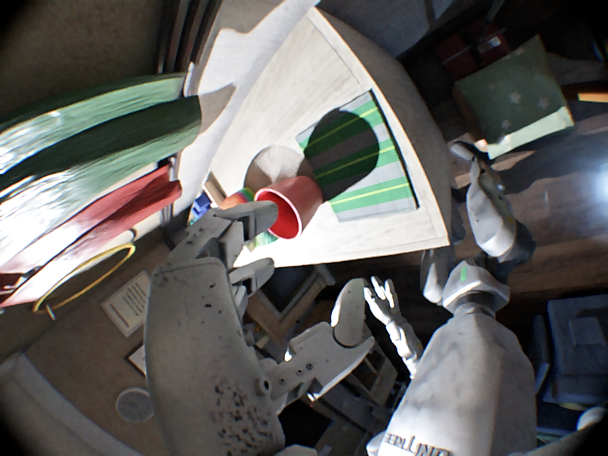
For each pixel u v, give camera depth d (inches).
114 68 5.04
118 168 6.70
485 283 10.71
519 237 9.53
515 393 4.47
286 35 9.75
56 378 23.13
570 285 20.64
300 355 2.87
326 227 16.37
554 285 23.53
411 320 60.60
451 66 19.97
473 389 5.54
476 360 6.64
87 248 10.36
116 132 5.41
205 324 2.08
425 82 25.52
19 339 15.17
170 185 14.36
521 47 8.59
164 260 51.73
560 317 18.86
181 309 2.13
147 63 6.07
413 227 11.32
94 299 36.40
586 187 14.22
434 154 13.60
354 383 66.40
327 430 69.75
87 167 5.03
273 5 6.80
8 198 2.74
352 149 10.98
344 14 9.58
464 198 31.87
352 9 9.25
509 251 9.97
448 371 7.62
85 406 25.31
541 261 24.60
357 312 3.79
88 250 10.76
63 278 13.67
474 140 19.86
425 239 11.17
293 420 57.44
